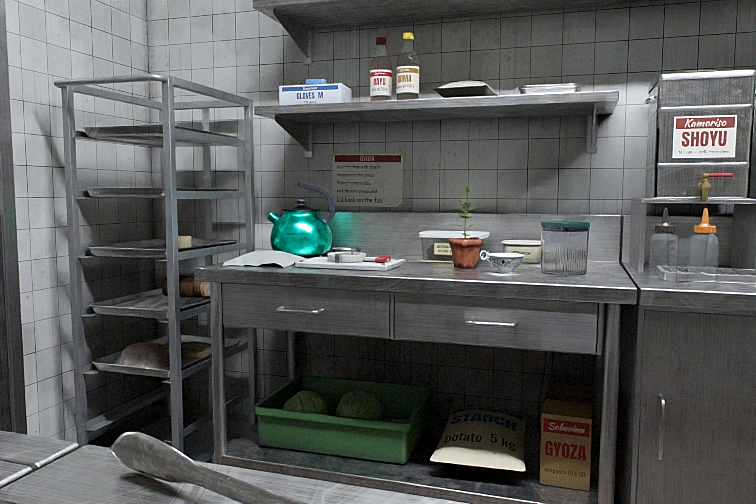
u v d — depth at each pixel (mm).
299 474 1755
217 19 2339
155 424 2349
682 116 1633
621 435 1756
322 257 1906
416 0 1883
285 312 1662
